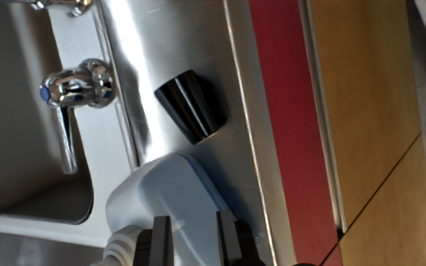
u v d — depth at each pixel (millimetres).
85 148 516
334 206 596
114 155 487
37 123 829
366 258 655
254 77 381
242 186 390
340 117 607
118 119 466
